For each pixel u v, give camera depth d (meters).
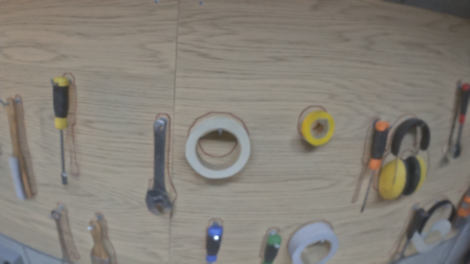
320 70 0.472
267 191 0.499
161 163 0.479
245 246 0.513
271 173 0.495
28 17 0.531
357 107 0.467
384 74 0.455
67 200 0.554
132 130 0.520
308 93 0.478
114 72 0.516
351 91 0.467
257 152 0.496
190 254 0.529
